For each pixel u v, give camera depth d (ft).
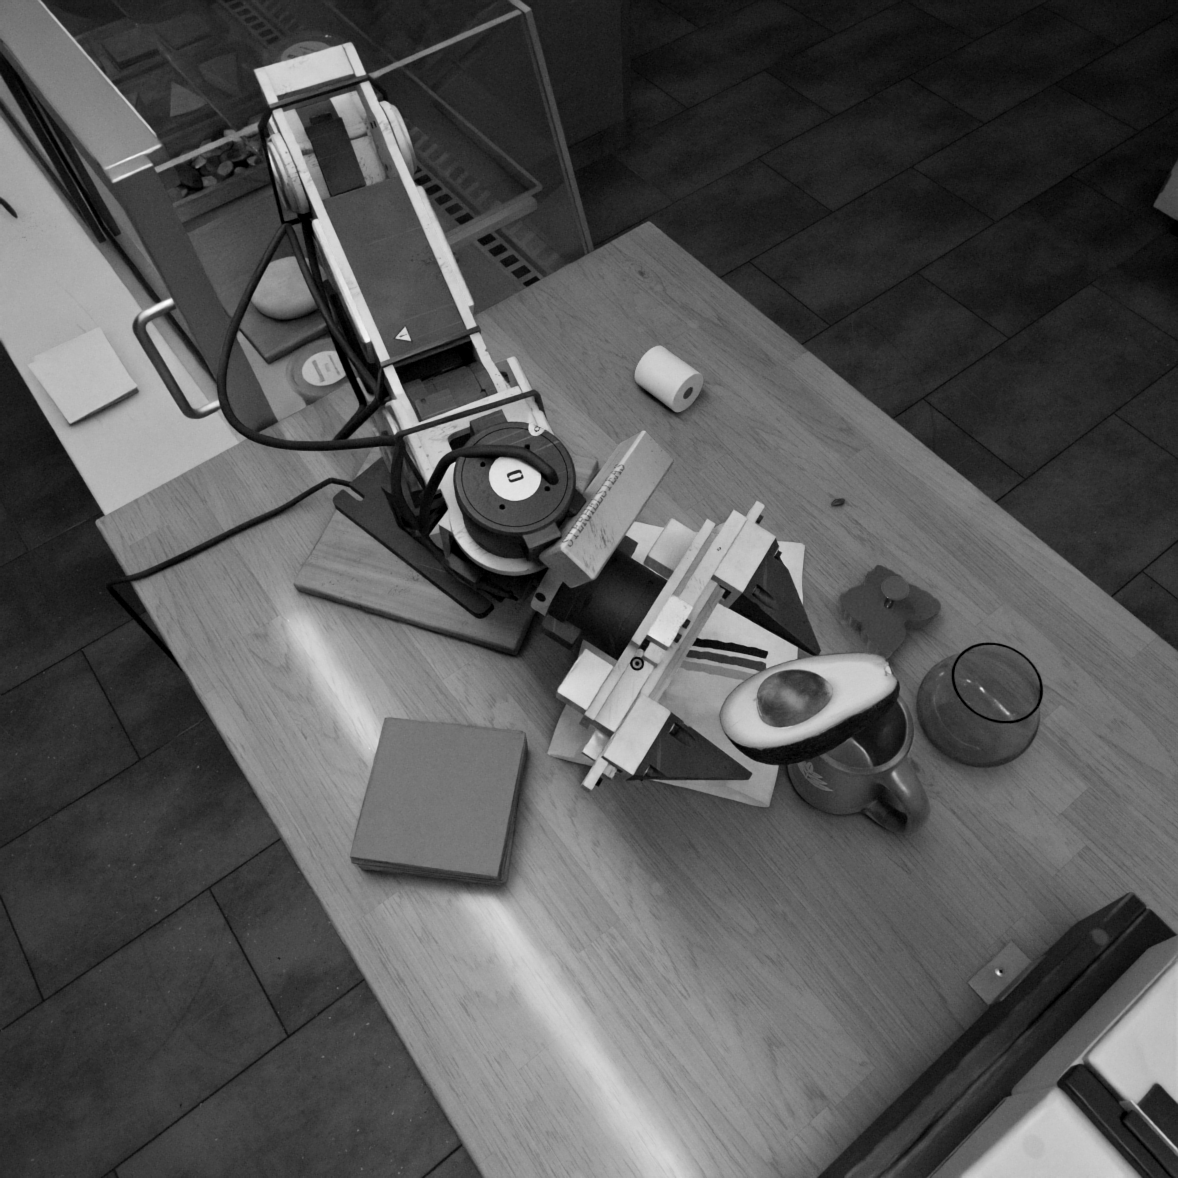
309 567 3.094
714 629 2.930
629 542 1.936
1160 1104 1.691
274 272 4.516
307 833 2.687
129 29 5.764
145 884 5.632
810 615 2.999
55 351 4.184
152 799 5.900
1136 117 9.102
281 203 4.925
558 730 2.801
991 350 7.618
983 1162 1.726
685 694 2.863
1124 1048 1.750
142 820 5.833
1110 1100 1.714
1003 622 2.966
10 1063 5.158
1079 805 2.664
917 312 7.859
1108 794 2.678
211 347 3.109
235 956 5.409
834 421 3.400
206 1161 4.896
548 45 7.862
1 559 6.858
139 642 6.474
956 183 8.682
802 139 9.078
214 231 4.827
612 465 1.701
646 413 3.445
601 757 1.805
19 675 6.371
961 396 7.381
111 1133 4.973
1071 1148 1.696
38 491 7.166
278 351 4.392
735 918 2.535
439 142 7.844
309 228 2.172
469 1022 2.424
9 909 5.581
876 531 3.154
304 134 2.141
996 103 9.279
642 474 1.693
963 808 2.669
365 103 2.033
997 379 7.459
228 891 5.597
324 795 2.743
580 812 2.695
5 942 5.485
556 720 2.841
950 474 3.265
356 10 6.700
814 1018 2.405
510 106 8.035
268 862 5.678
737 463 3.316
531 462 1.602
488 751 2.663
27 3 3.056
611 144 8.993
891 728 2.551
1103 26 9.899
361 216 1.972
